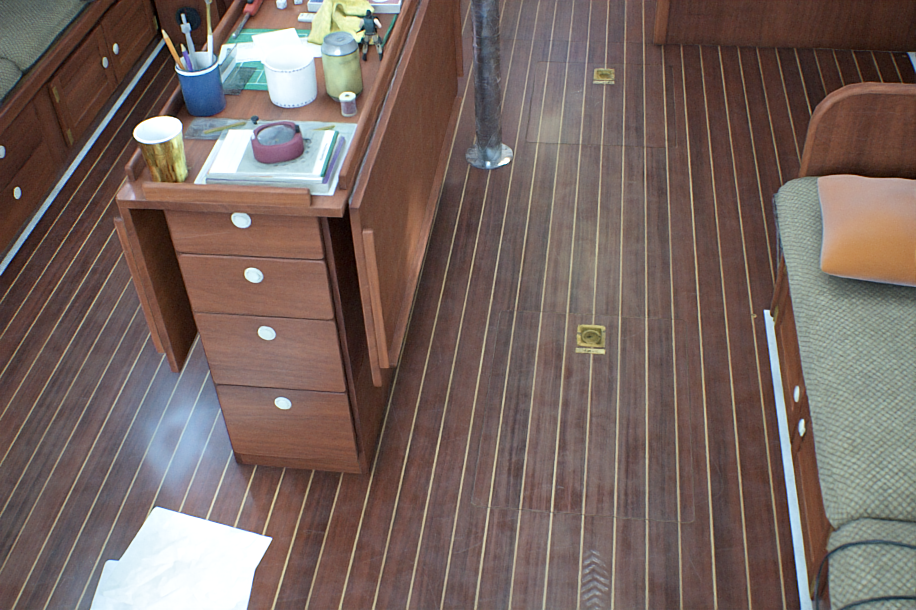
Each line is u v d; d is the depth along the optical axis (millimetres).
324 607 1932
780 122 3108
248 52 2025
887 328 1825
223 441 2254
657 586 1932
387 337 1957
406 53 2035
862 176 2179
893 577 1450
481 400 2311
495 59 2797
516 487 2124
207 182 1671
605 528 2037
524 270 2641
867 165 2159
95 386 2399
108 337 2524
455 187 2929
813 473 1887
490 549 2013
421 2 2204
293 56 1885
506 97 3286
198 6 3562
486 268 2654
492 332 2475
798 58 3396
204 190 1639
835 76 3299
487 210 2840
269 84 1848
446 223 2805
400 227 2026
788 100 3201
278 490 2146
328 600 1943
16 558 2043
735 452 2164
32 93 2830
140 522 2099
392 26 2077
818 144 2142
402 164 2010
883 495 1565
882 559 1475
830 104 2072
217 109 1855
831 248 1876
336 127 1803
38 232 2864
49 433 2294
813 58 3392
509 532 2041
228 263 1795
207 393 2366
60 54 2966
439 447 2214
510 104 3253
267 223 1723
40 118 2922
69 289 2670
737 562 1963
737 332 2435
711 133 3078
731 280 2575
